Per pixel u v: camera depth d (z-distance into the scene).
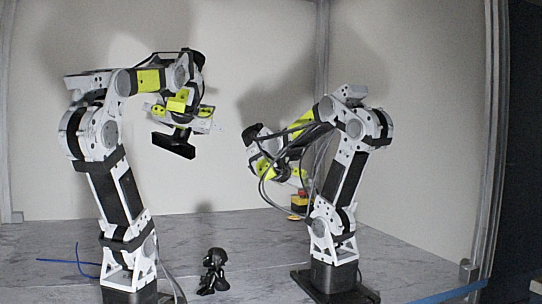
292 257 1.108
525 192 2.451
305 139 0.940
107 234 0.701
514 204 2.435
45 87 1.273
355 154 0.870
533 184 2.464
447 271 1.005
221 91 1.530
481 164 0.981
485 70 0.954
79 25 1.292
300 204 1.580
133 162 1.431
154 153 1.458
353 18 1.475
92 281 0.875
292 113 1.657
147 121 1.434
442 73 1.093
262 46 1.572
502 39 0.879
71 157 0.593
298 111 1.667
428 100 1.150
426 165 1.167
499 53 0.868
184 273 0.968
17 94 1.233
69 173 1.342
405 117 1.245
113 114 0.613
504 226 2.435
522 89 2.345
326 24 1.625
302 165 1.703
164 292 0.858
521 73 2.330
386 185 1.339
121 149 0.643
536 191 2.481
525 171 2.428
